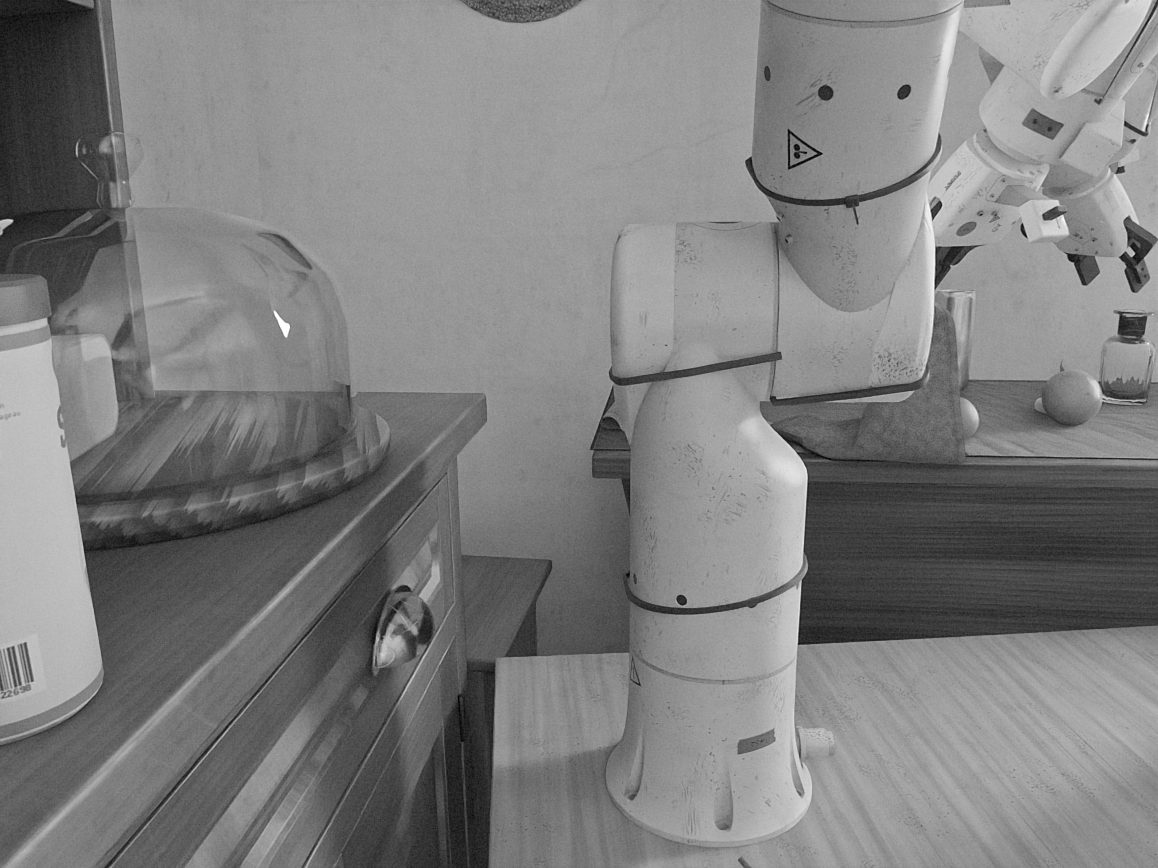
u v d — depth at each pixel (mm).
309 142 1535
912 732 764
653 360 575
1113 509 991
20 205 787
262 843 463
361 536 517
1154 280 1433
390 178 1535
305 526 499
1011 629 1074
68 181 776
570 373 1584
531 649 1191
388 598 649
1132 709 787
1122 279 1438
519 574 1151
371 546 535
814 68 455
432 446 671
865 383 571
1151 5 661
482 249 1547
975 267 1461
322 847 528
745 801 636
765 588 605
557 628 1710
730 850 626
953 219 849
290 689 484
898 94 455
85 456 557
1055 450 1003
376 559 625
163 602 402
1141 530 998
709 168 1471
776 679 631
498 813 670
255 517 502
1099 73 680
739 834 631
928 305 543
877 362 557
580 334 1565
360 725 596
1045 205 799
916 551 1042
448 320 1585
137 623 382
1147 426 1106
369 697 616
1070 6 616
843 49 442
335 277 1589
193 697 334
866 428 955
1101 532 1005
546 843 637
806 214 511
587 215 1513
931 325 549
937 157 500
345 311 1603
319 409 681
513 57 1463
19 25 747
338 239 1572
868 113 460
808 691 833
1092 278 1214
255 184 1544
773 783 646
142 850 345
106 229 783
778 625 619
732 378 575
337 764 555
